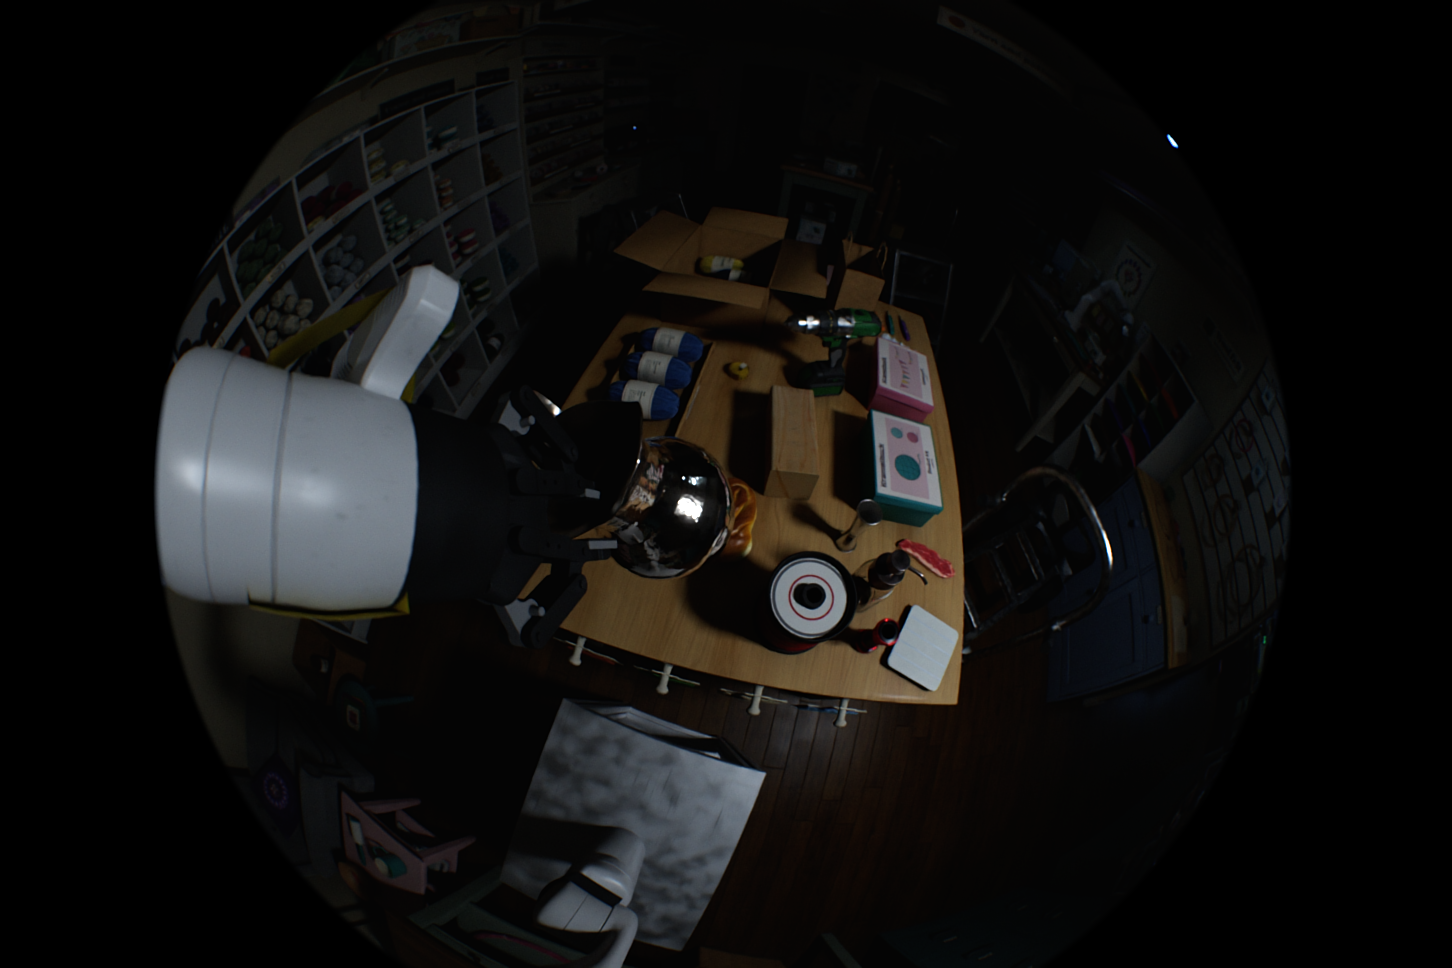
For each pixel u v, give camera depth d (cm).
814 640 48.3
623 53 150.6
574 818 45.6
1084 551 127.7
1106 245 115.3
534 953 33.6
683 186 336.5
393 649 111.7
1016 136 225.9
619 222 245.1
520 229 161.4
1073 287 169.1
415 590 9.4
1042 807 88.5
